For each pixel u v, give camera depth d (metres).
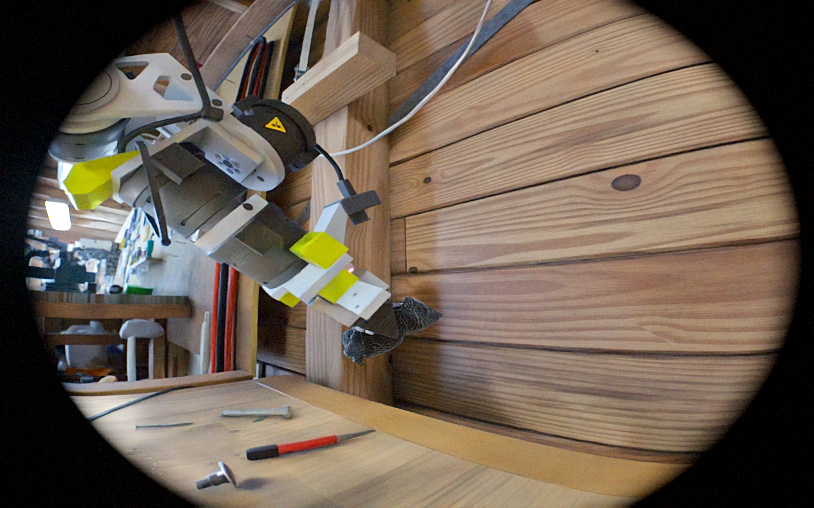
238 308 0.698
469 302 0.447
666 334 0.294
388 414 0.314
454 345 0.454
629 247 0.328
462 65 0.514
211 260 0.872
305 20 0.925
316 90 0.495
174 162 0.168
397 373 0.515
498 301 0.419
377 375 0.497
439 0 0.575
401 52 0.625
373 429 0.275
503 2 0.471
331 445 0.240
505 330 0.407
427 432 0.267
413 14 0.622
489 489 0.173
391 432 0.268
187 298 0.993
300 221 0.784
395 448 0.235
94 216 3.334
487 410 0.405
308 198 0.785
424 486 0.179
